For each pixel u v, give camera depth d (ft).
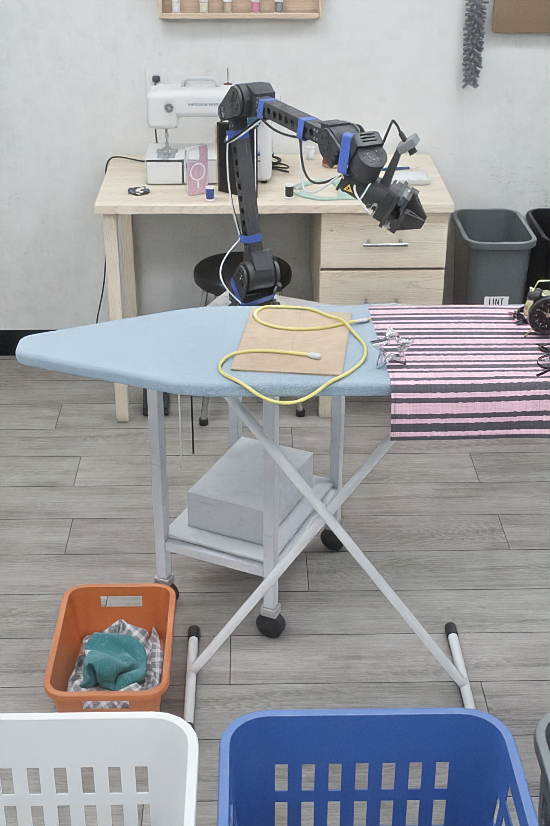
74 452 12.112
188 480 11.627
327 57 12.630
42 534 10.776
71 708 8.269
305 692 8.898
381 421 12.726
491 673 9.096
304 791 6.056
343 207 11.513
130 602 9.878
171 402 13.107
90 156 13.081
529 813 5.294
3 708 8.734
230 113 8.307
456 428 7.136
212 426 12.615
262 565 9.214
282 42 12.545
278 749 5.937
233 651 9.320
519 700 8.827
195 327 7.807
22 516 11.042
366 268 11.960
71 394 13.273
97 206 11.453
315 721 5.867
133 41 12.506
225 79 12.716
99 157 13.088
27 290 13.817
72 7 12.329
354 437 12.410
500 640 9.450
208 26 12.451
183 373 7.191
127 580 10.153
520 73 12.756
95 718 5.830
